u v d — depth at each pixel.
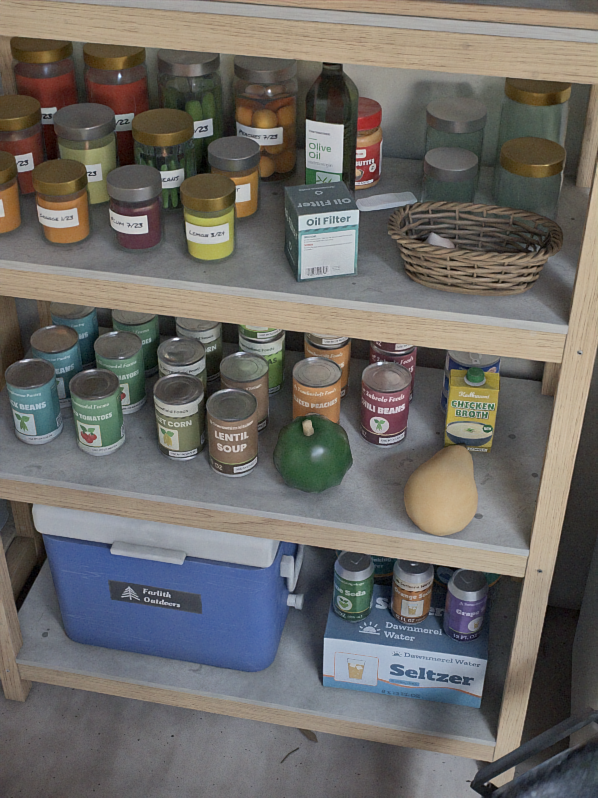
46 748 2.047
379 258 1.539
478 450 1.813
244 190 1.585
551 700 2.131
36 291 1.556
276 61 1.625
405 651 1.917
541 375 1.985
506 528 1.683
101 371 1.798
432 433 1.852
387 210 1.642
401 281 1.495
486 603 1.882
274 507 1.717
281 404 1.910
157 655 2.048
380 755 2.037
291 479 1.705
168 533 1.847
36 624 2.114
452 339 1.465
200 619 1.961
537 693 2.143
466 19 1.223
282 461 1.701
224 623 1.954
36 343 1.856
